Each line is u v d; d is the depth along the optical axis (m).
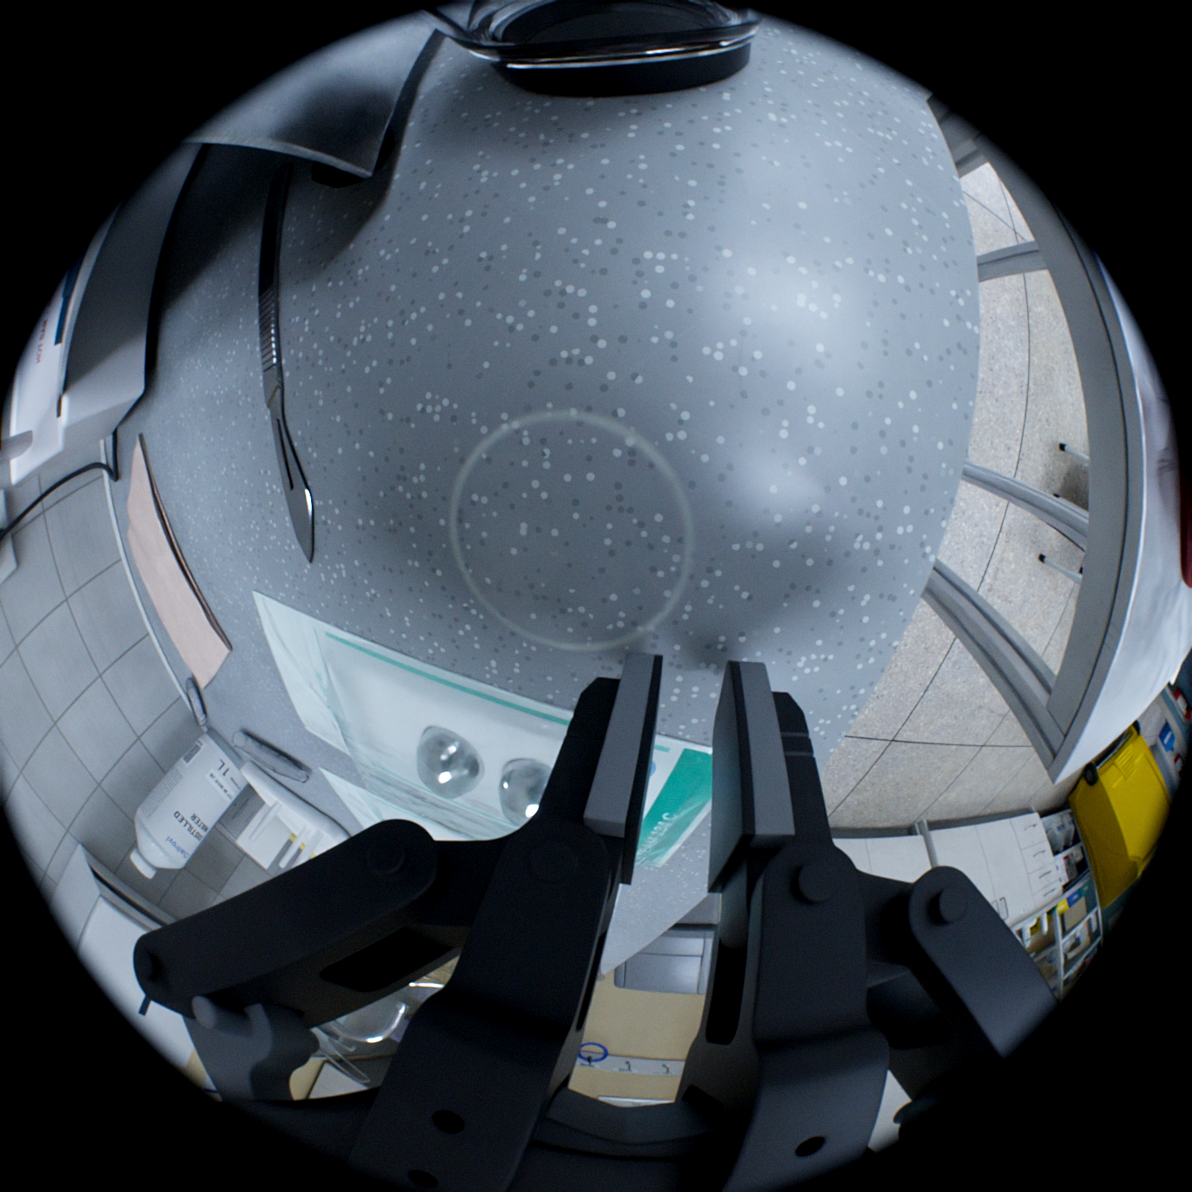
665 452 0.068
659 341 0.057
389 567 0.097
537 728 0.112
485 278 0.056
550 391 0.066
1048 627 0.702
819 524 0.066
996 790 1.113
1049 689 0.138
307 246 0.052
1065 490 0.486
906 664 0.972
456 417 0.073
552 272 0.054
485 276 0.056
